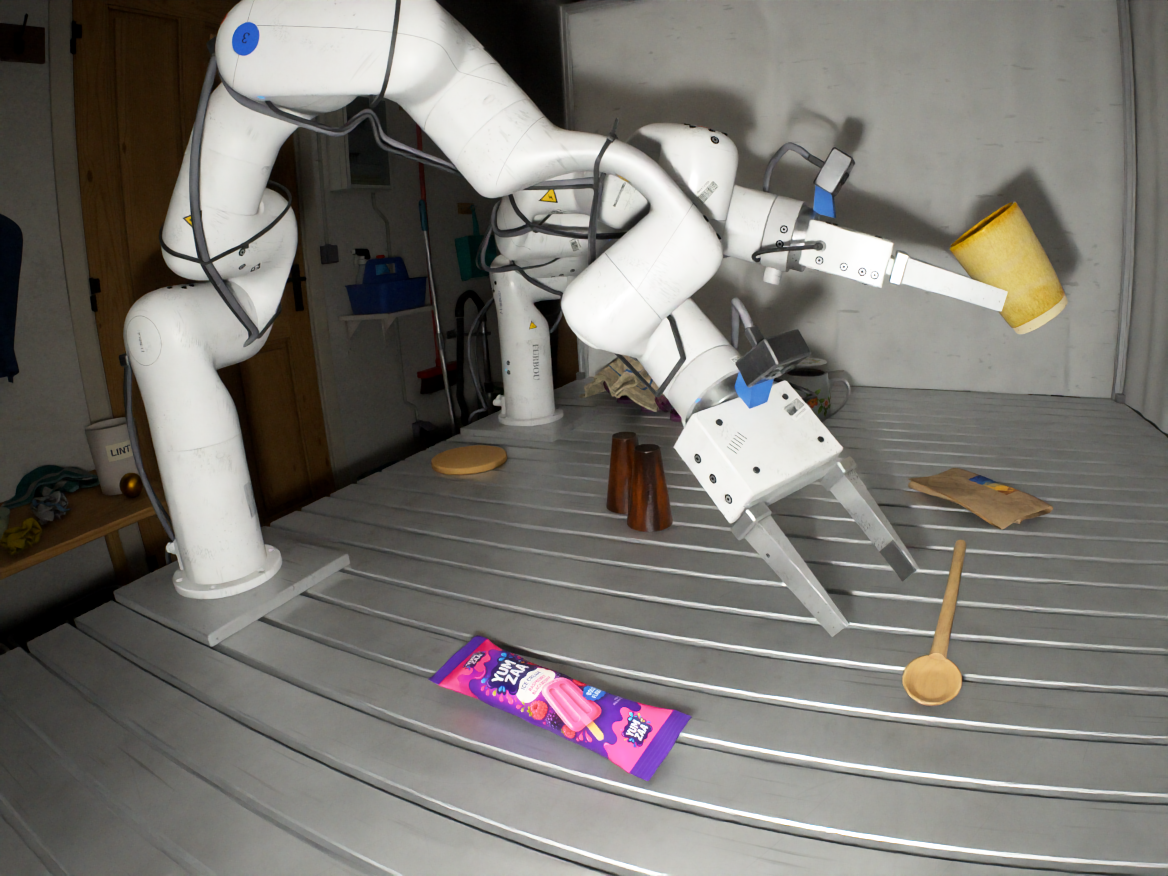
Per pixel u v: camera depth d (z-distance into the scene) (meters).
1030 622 0.521
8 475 1.371
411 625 0.607
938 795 0.356
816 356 1.497
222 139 0.509
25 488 1.369
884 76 1.277
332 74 0.430
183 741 0.424
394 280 2.569
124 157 1.608
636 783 0.397
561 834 0.357
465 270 3.145
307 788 0.389
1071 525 0.694
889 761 0.391
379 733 0.448
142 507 1.296
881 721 0.431
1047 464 0.897
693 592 0.636
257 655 0.543
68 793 0.355
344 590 0.665
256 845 0.338
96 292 1.578
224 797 0.374
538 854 0.343
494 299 1.216
